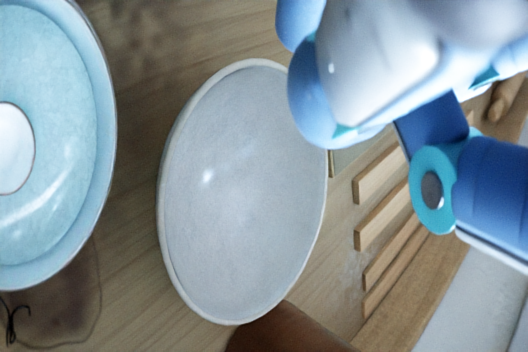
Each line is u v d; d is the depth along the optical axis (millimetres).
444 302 464
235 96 233
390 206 421
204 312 202
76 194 135
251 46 269
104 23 196
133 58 212
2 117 101
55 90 120
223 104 234
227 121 247
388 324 433
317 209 257
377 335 424
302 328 281
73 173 131
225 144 255
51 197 124
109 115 144
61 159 125
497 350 368
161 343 256
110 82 140
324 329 287
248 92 234
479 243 57
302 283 349
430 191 66
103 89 141
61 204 129
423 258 508
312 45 58
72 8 124
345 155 341
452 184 60
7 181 103
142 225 234
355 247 397
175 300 259
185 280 209
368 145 364
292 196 267
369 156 392
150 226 238
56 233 132
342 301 402
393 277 468
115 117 144
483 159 56
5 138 105
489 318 411
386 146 413
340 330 411
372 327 437
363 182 374
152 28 217
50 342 198
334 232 370
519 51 62
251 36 267
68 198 131
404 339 406
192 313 270
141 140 225
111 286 224
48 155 120
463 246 498
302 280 349
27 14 112
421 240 513
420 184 69
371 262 429
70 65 125
